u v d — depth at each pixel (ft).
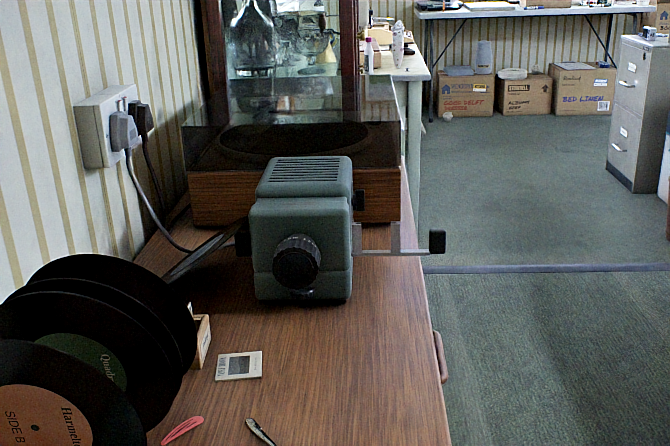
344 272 2.754
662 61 10.076
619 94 11.365
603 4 14.728
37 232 2.511
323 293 2.785
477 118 16.045
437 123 15.721
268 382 2.342
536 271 8.403
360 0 8.016
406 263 3.192
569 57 17.196
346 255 2.719
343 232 2.678
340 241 2.693
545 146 13.621
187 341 2.136
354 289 2.964
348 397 2.247
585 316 7.365
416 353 2.478
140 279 2.028
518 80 15.872
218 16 4.746
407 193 4.108
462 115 16.192
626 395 6.059
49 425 1.692
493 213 10.300
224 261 3.283
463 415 5.878
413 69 8.146
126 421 1.665
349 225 2.722
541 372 6.429
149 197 3.775
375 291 2.940
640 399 5.999
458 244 9.269
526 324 7.252
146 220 3.719
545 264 8.597
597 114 15.945
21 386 1.630
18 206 2.380
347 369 2.398
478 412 5.908
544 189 11.231
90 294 1.871
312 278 2.556
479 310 7.566
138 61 3.632
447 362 6.638
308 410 2.191
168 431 2.117
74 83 2.845
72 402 1.645
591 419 5.770
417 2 16.094
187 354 2.164
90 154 2.901
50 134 2.625
